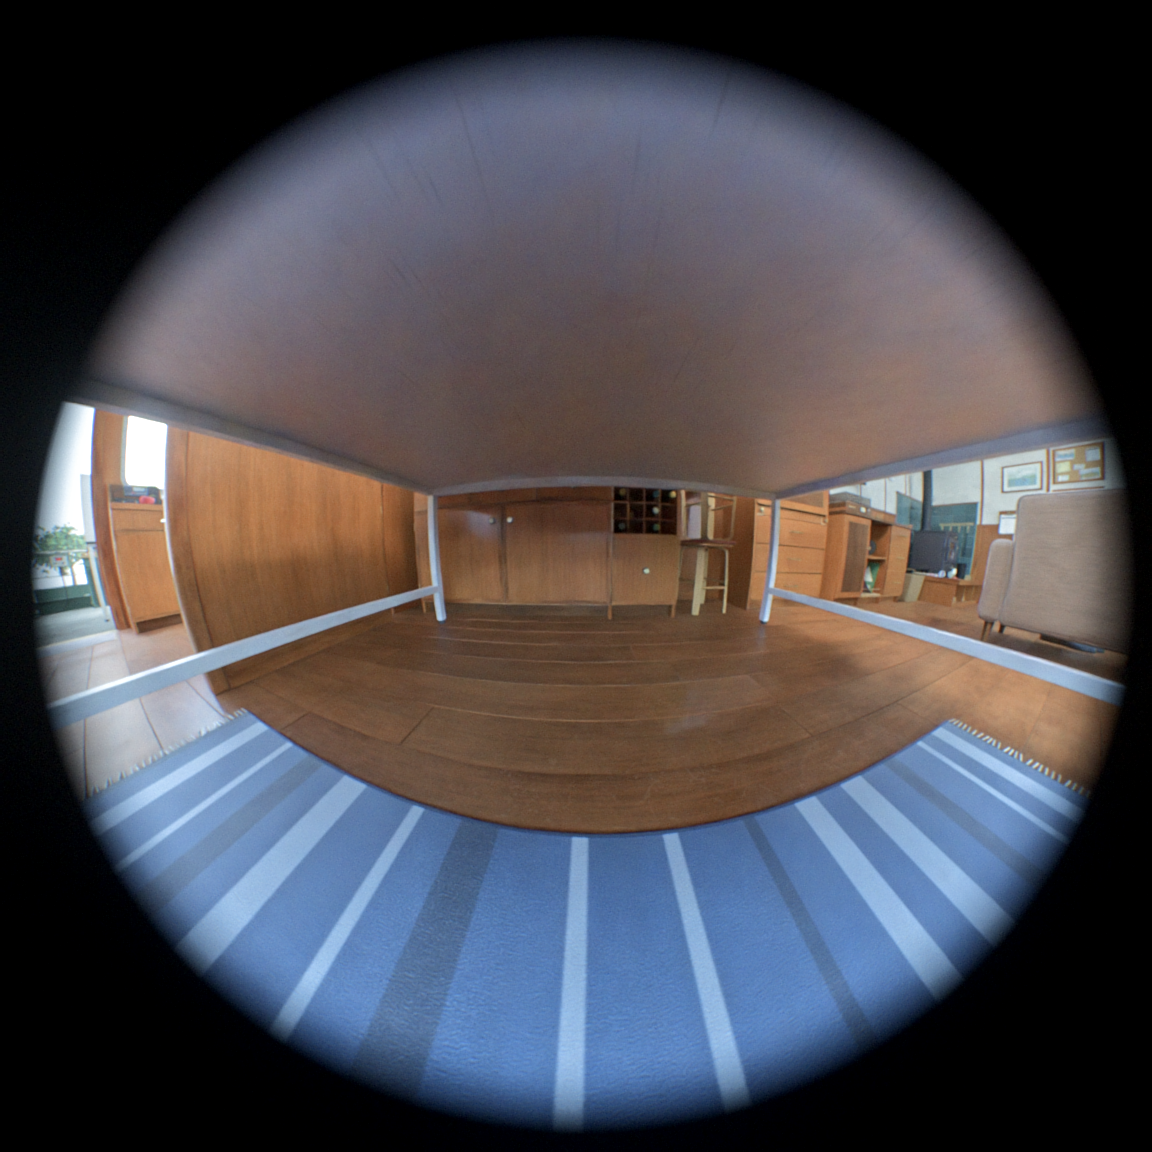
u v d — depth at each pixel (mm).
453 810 217
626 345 233
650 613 1209
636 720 432
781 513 1125
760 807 202
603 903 122
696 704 466
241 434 173
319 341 125
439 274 109
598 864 164
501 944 79
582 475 868
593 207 67
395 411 323
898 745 193
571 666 675
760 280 103
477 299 148
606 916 109
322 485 576
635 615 1213
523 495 1040
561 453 646
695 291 136
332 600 663
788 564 1181
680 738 369
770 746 305
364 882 95
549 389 339
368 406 283
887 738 218
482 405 368
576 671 645
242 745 161
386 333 157
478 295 143
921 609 912
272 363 113
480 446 554
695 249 92
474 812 221
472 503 1047
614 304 168
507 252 102
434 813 203
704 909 103
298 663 472
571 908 117
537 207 65
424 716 399
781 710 391
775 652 673
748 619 1070
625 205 64
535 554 1092
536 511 1054
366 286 93
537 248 101
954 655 339
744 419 372
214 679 220
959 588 861
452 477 786
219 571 258
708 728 384
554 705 487
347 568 739
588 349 244
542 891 133
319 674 451
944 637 222
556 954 76
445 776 270
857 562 1099
